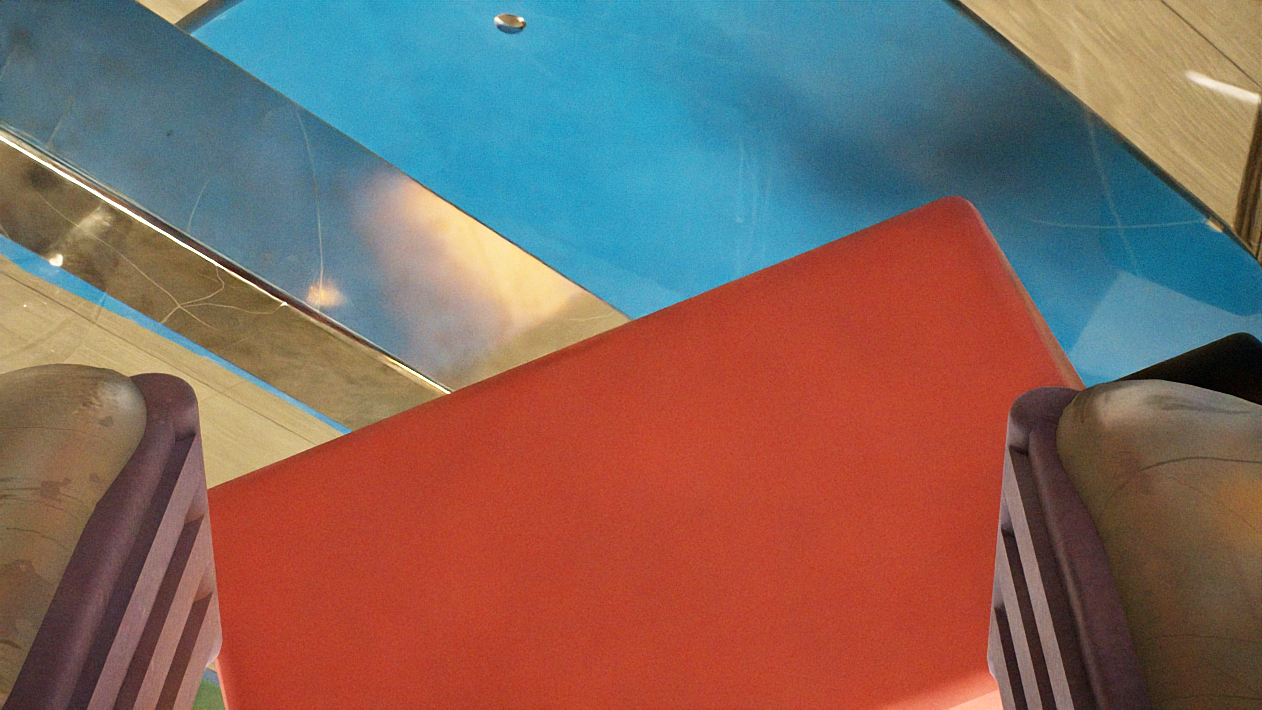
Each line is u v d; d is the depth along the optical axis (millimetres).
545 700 313
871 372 329
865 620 308
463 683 318
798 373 332
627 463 331
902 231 341
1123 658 89
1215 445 99
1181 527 94
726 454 327
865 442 323
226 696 328
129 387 106
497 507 332
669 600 317
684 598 316
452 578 327
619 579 320
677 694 309
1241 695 85
